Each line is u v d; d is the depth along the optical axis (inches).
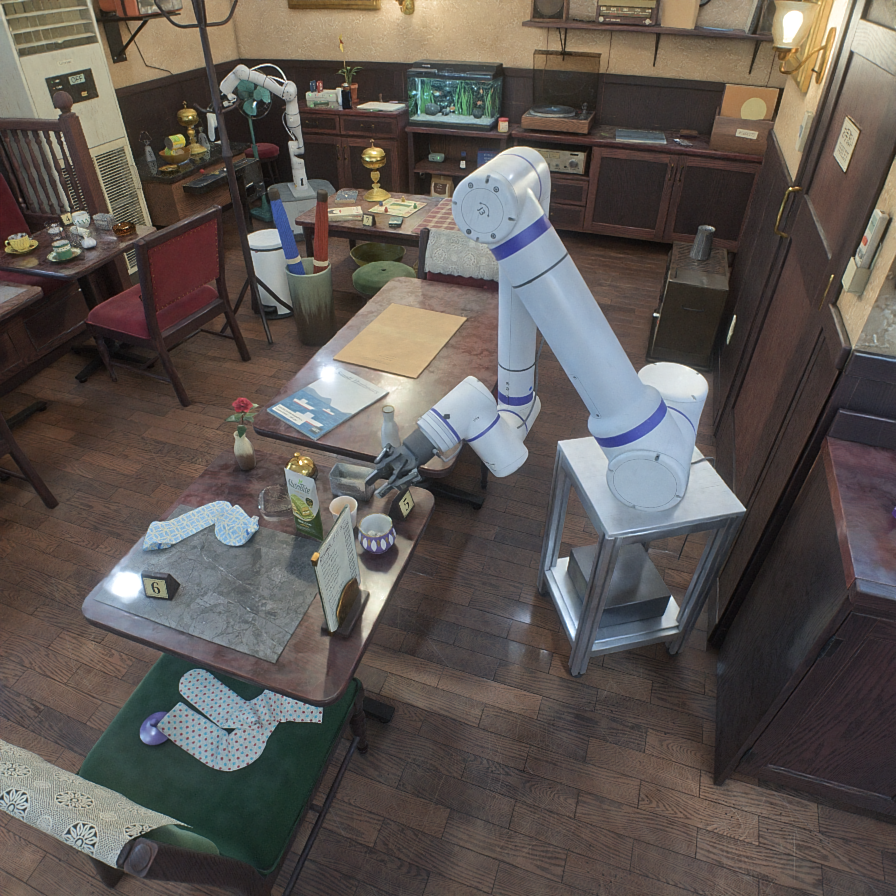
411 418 67.59
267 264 131.36
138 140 157.05
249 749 48.40
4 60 110.71
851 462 48.55
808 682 47.05
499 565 83.70
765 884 53.91
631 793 60.64
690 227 156.53
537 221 41.54
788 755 54.36
